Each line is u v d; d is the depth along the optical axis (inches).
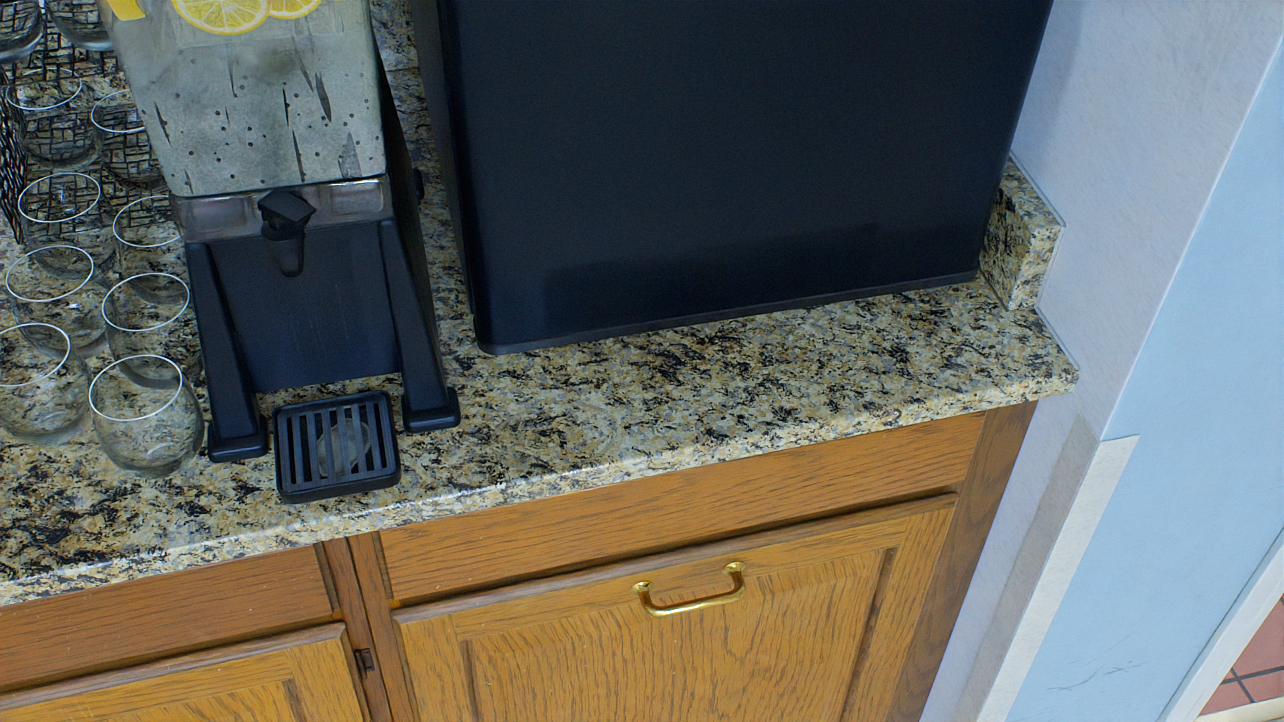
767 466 46.41
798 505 48.78
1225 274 40.28
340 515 41.06
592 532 46.54
